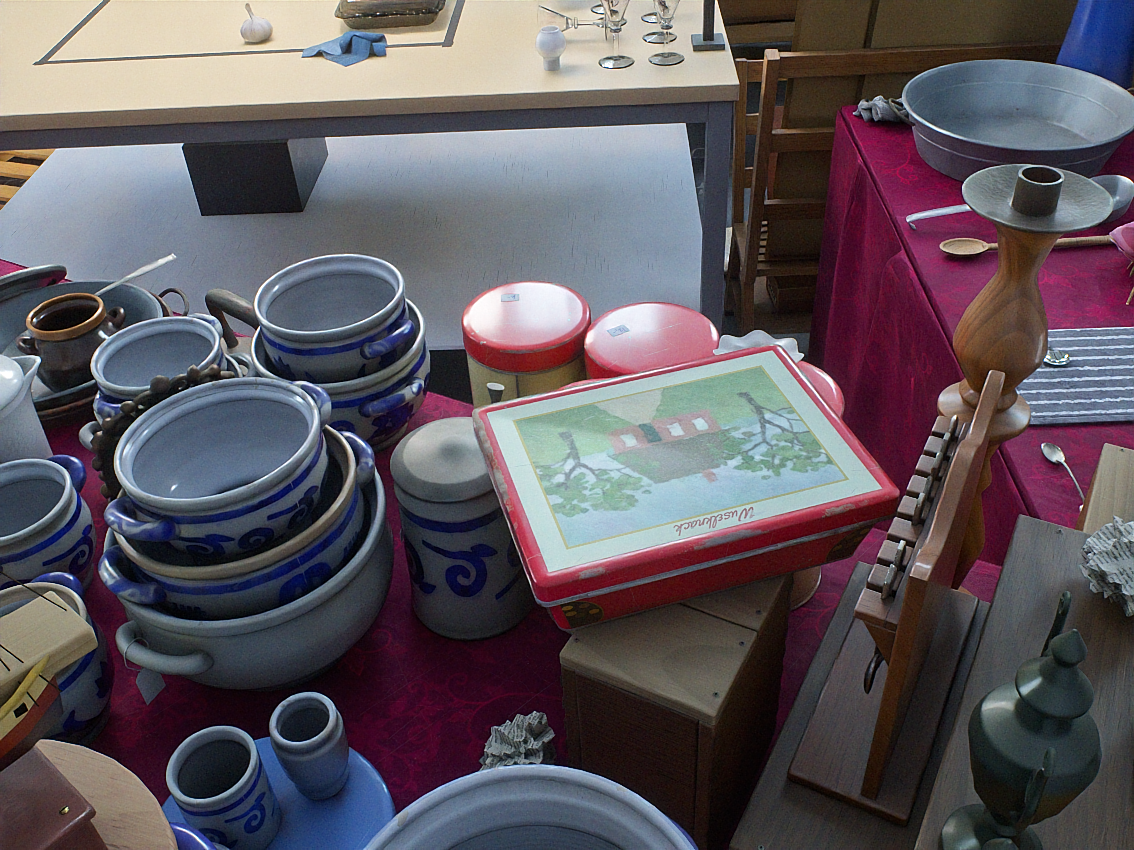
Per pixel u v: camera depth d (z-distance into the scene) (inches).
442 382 101.71
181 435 36.65
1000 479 45.45
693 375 32.24
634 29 82.61
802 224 90.17
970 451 25.51
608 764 29.72
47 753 21.26
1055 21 74.82
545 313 40.15
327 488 39.00
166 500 31.54
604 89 73.77
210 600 32.99
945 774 24.90
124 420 35.69
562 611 27.22
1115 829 23.62
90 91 78.58
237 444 37.62
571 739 29.90
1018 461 44.76
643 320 39.44
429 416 49.22
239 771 31.00
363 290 47.54
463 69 77.97
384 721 36.36
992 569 40.22
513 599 38.45
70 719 34.13
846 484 28.17
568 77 75.71
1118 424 46.29
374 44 80.84
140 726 36.69
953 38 75.86
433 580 37.23
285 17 89.31
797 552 28.50
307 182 112.15
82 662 34.08
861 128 70.73
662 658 27.38
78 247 107.00
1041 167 27.80
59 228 110.41
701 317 39.44
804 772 29.07
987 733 20.26
